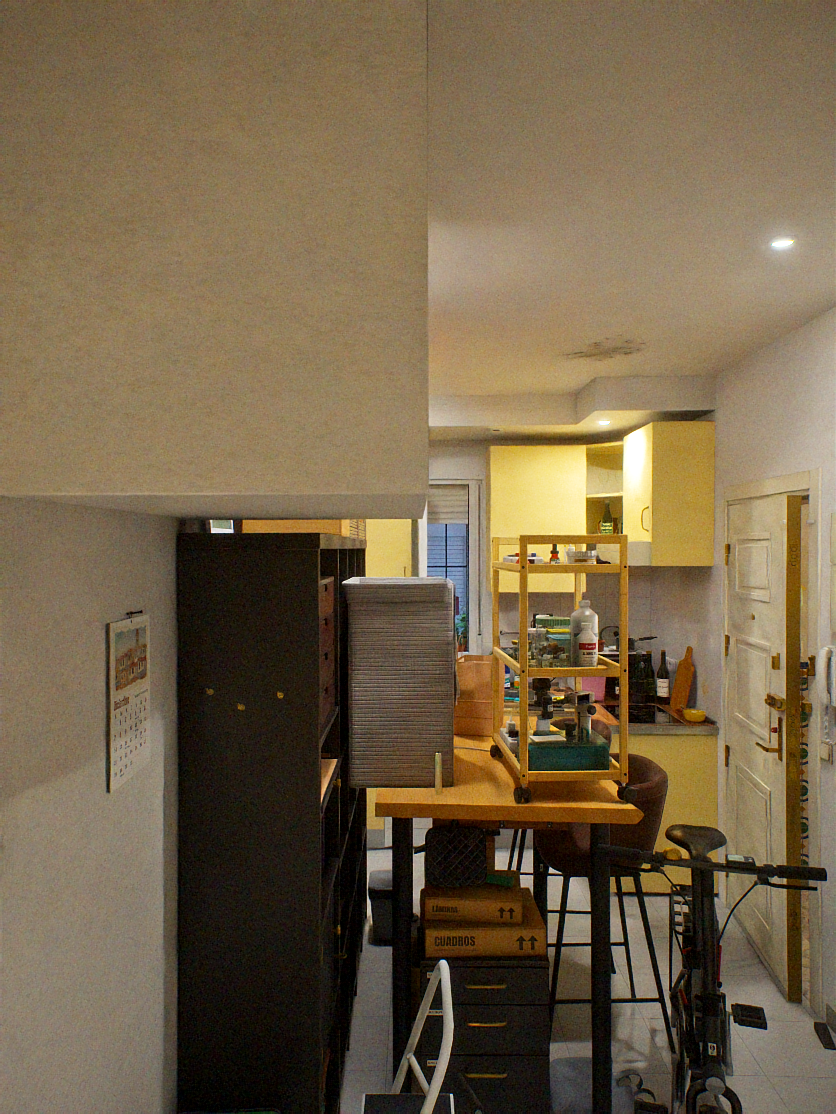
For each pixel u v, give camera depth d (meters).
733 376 4.109
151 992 1.942
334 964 2.670
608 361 3.994
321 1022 2.165
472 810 2.527
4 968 1.257
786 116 1.755
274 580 2.111
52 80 1.217
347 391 1.223
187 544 2.110
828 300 3.050
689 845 2.607
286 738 2.120
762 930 3.678
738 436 4.043
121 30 1.214
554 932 3.952
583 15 1.418
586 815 2.498
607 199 2.147
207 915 2.132
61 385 1.227
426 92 1.213
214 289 1.222
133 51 1.215
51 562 1.405
